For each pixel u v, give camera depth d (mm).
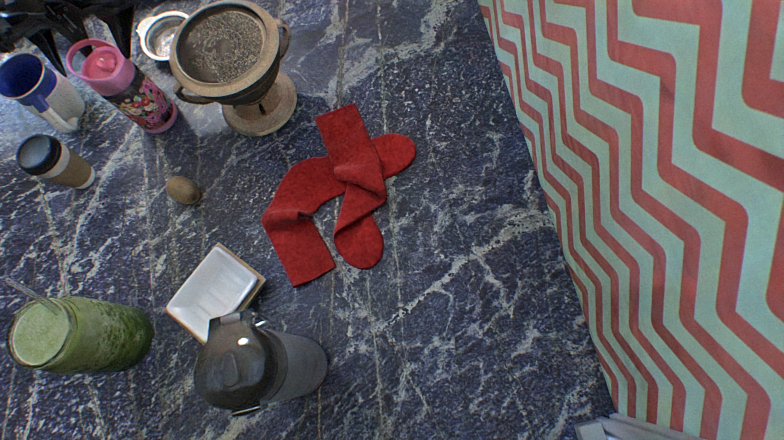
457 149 764
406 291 707
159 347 715
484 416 649
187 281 688
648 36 362
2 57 898
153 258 756
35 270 768
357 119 787
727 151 307
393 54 824
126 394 699
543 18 560
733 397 365
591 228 571
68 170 739
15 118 855
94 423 691
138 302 737
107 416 692
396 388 670
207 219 767
